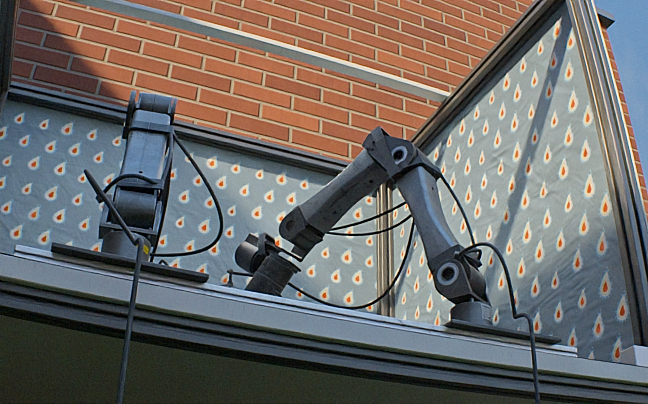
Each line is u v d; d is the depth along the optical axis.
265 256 1.432
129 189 1.055
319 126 2.485
